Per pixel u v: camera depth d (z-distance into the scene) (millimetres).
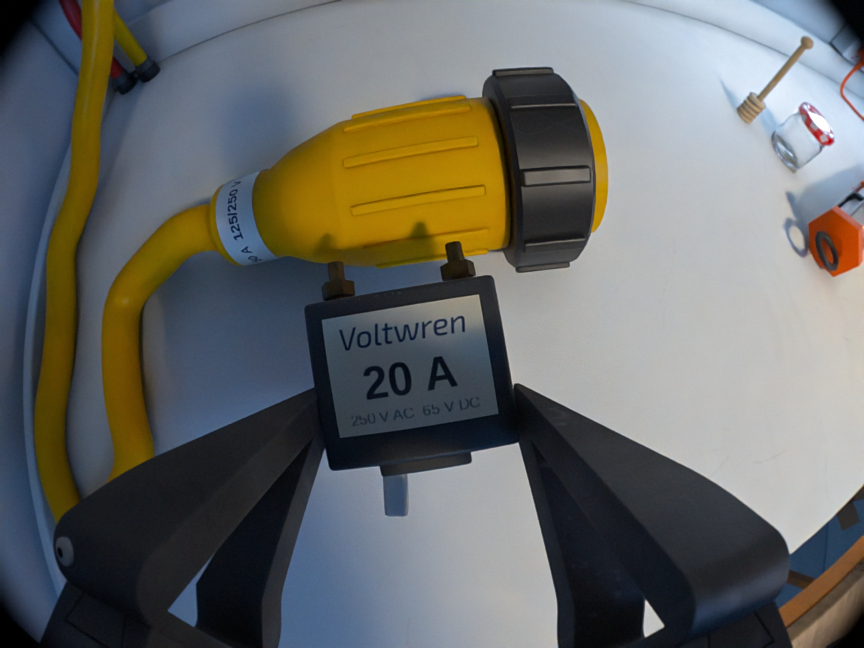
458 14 235
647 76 223
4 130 124
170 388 168
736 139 213
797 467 156
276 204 131
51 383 146
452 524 156
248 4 216
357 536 154
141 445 144
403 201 121
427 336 90
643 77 223
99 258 186
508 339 175
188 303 178
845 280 188
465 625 143
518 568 151
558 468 69
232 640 52
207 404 167
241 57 226
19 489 131
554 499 74
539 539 154
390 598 147
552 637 141
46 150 179
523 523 156
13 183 147
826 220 165
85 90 137
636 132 207
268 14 234
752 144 213
